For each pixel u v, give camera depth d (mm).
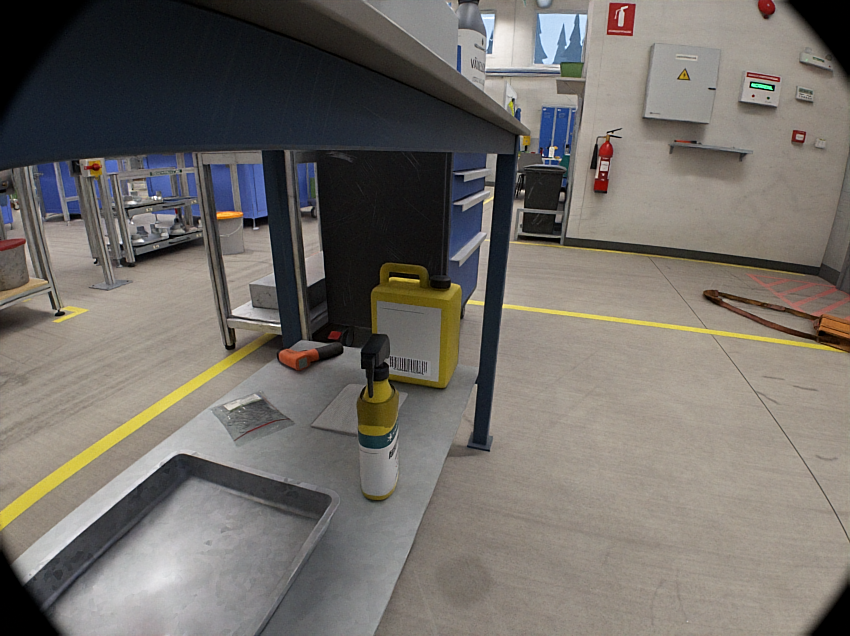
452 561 826
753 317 2155
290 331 1181
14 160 64
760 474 1057
